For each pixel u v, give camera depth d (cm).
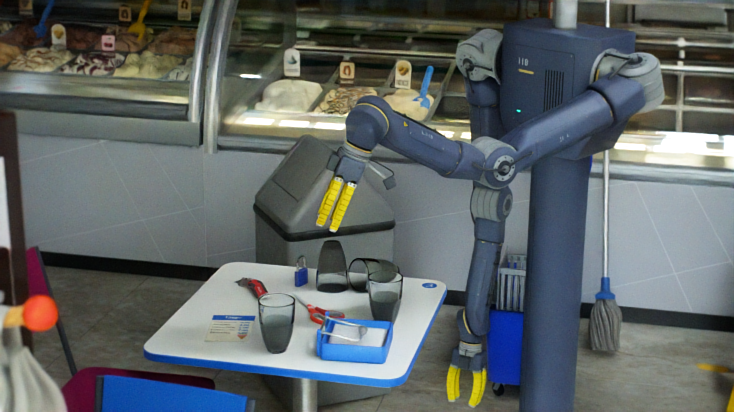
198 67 494.4
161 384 252.5
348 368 269.9
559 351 333.5
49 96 507.5
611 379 438.6
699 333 478.0
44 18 594.7
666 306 475.4
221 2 504.0
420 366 446.8
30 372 107.9
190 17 584.4
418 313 299.5
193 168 502.6
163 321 482.6
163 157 504.1
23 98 509.1
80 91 519.8
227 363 272.7
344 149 264.1
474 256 354.3
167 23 604.2
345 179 262.8
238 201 502.4
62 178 517.2
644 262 472.3
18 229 119.6
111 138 504.7
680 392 429.6
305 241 393.6
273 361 272.8
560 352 333.6
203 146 499.3
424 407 416.5
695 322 480.9
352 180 266.3
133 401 254.1
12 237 118.5
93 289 513.3
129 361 447.8
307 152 408.6
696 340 471.7
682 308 474.2
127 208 514.5
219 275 321.9
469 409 415.5
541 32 308.0
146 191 510.3
